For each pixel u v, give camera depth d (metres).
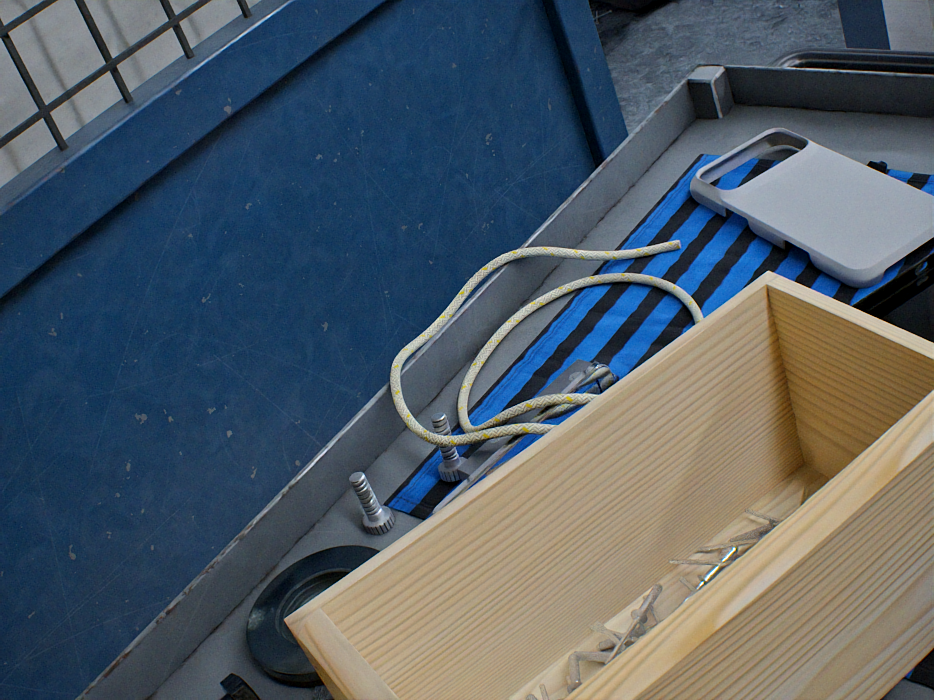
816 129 0.780
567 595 0.484
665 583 0.509
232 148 0.739
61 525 0.688
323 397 0.825
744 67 0.818
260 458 0.792
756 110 0.826
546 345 0.690
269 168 0.762
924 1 1.688
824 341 0.469
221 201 0.739
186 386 0.740
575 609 0.489
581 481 0.466
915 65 0.791
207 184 0.730
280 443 0.803
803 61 0.849
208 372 0.751
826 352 0.472
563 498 0.464
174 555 0.751
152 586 0.742
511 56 0.913
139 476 0.724
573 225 0.758
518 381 0.673
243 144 0.745
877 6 1.746
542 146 0.956
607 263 0.736
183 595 0.577
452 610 0.454
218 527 0.774
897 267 0.637
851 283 0.633
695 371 0.478
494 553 0.455
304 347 0.806
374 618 0.436
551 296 0.722
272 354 0.787
